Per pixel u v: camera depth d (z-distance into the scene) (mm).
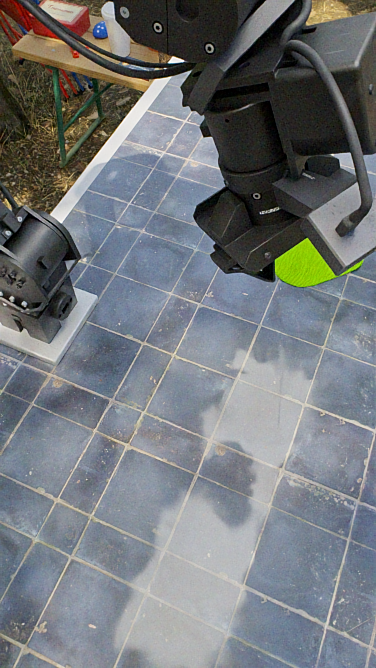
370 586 602
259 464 676
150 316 796
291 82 293
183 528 634
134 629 578
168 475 668
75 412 713
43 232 625
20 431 699
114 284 828
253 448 687
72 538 628
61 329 766
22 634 576
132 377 741
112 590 599
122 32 1654
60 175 2086
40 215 631
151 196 931
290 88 296
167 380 739
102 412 713
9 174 2089
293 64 315
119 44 1687
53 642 572
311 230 322
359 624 582
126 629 578
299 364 753
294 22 304
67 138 2212
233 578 605
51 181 2078
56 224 635
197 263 851
